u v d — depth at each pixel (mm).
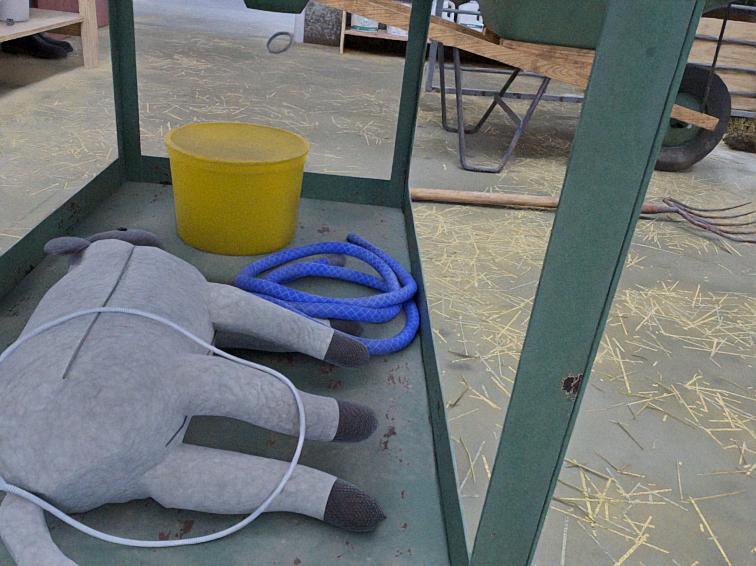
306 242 1001
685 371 1169
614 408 1045
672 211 1876
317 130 2378
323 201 1168
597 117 217
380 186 1163
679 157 2360
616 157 224
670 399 1085
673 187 2228
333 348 654
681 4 202
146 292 566
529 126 2833
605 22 204
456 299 1318
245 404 516
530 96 2919
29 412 446
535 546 308
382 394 680
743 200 2179
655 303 1401
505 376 1092
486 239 1622
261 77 3145
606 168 225
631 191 229
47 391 452
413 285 838
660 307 1389
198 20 4795
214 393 508
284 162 891
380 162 2108
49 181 1644
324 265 883
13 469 445
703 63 3037
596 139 221
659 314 1360
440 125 2664
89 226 966
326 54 4019
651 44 207
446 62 4284
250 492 494
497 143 2503
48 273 828
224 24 4756
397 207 1178
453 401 1014
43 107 2247
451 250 1537
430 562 499
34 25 2424
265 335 641
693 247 1733
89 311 515
